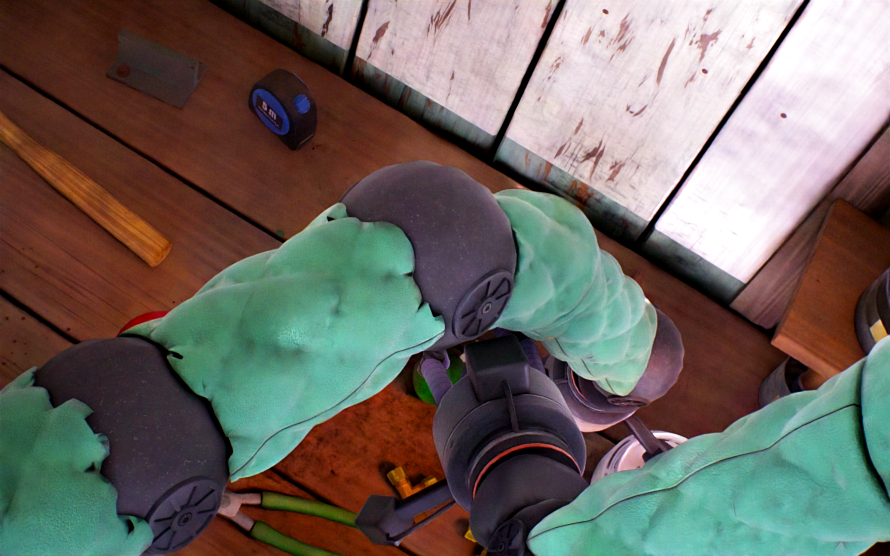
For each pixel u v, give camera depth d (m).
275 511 1.157
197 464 0.562
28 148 1.244
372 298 0.620
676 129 1.204
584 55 1.191
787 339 1.060
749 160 1.185
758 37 1.063
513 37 1.221
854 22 0.996
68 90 1.309
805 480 0.493
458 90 1.325
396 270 0.632
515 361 0.737
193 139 1.313
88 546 0.531
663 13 1.099
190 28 1.373
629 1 1.108
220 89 1.346
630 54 1.159
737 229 1.270
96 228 1.246
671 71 1.149
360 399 0.645
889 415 0.452
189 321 0.590
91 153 1.281
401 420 1.222
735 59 1.097
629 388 0.943
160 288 1.232
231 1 1.401
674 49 1.125
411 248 0.636
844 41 1.017
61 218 1.243
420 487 1.180
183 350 0.580
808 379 1.249
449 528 1.184
